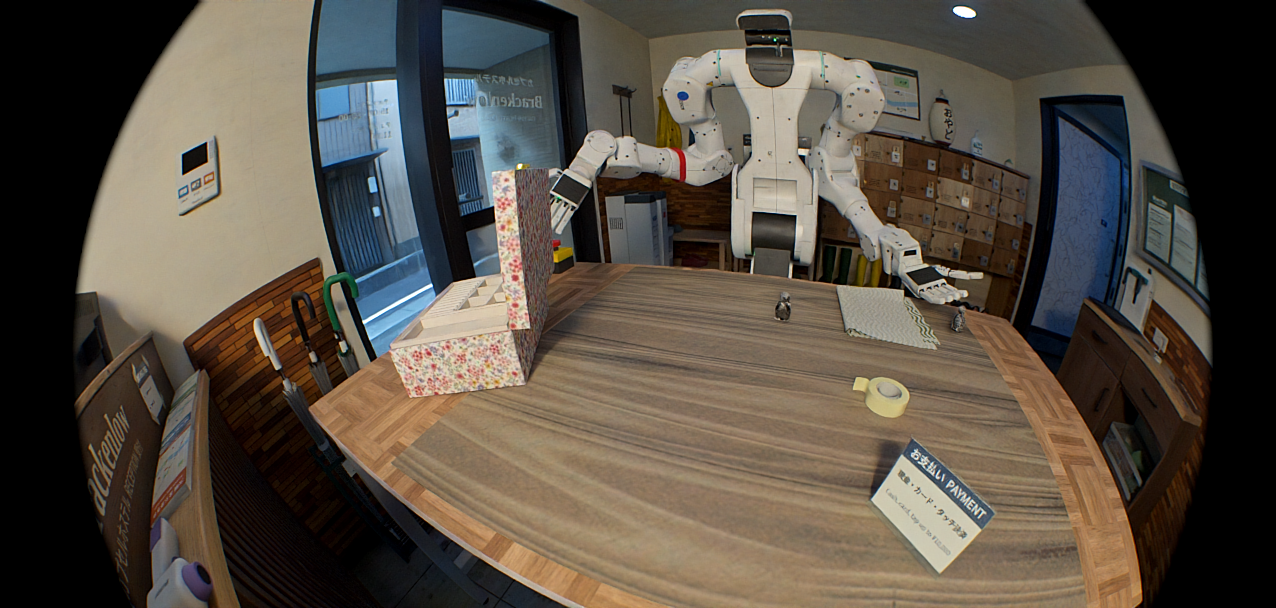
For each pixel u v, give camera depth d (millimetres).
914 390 374
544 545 253
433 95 910
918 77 1532
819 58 525
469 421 392
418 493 298
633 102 2255
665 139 2567
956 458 269
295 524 580
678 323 575
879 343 479
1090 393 619
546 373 473
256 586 155
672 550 246
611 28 1743
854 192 775
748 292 675
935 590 166
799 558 224
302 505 708
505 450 350
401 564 917
